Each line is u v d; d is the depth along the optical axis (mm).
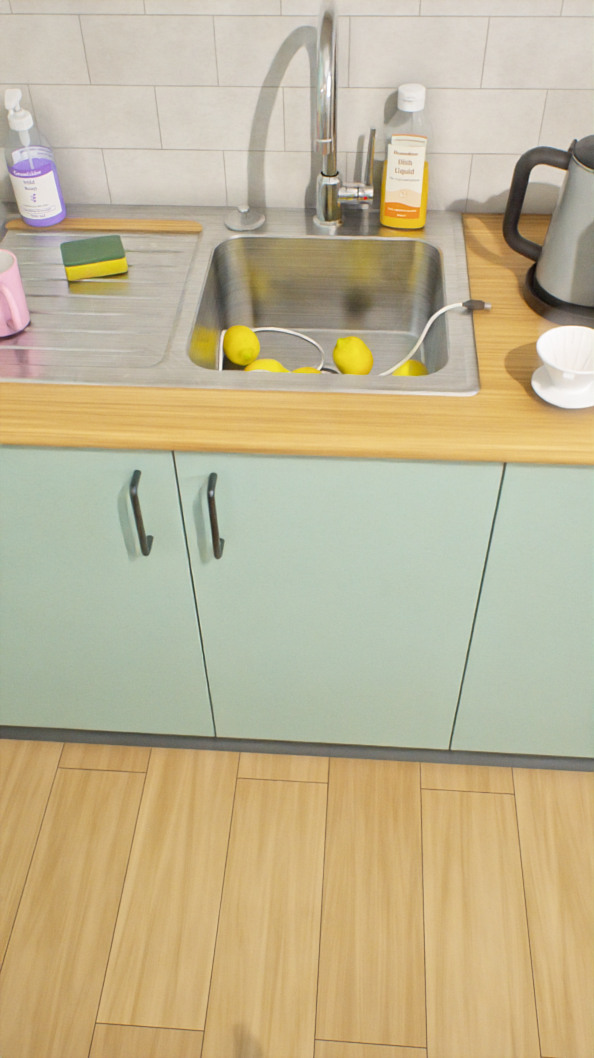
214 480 1217
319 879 1676
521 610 1386
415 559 1321
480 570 1328
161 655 1538
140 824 1755
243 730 1690
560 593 1351
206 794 1795
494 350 1273
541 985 1545
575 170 1207
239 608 1432
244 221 1516
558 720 1591
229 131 1474
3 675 1617
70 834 1744
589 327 1294
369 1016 1517
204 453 1203
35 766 1845
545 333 1175
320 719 1644
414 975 1559
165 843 1728
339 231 1503
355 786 1801
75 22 1374
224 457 1206
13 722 1729
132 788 1807
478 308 1331
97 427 1175
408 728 1644
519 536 1272
